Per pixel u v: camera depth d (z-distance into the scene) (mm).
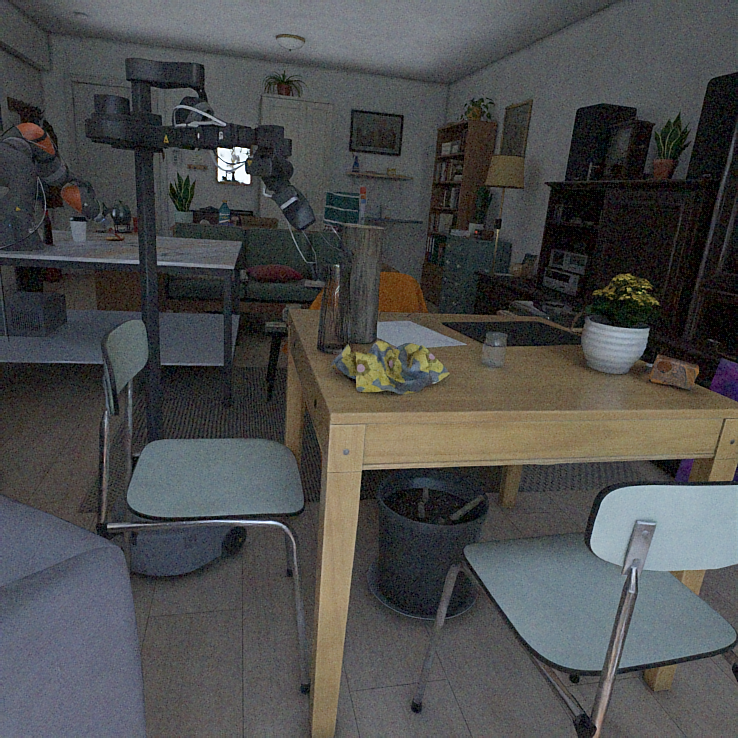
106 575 601
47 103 5933
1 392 2914
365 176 6853
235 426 2709
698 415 1146
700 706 1352
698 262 2607
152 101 6132
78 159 6150
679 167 3208
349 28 4807
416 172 6968
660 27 3361
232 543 1756
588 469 2548
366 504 2124
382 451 1022
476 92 5973
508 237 5240
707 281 2492
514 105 5101
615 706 1333
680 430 1155
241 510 1176
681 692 1388
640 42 3528
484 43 4936
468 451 1061
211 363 2895
